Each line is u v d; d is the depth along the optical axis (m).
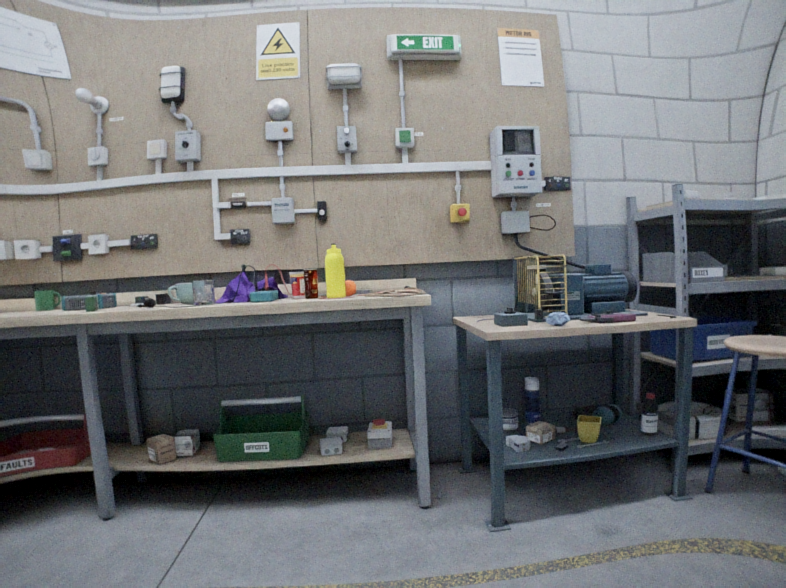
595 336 2.183
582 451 1.627
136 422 1.955
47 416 1.794
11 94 1.878
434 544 1.492
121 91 1.909
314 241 2.014
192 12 1.956
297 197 1.999
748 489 1.669
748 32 2.171
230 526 1.632
